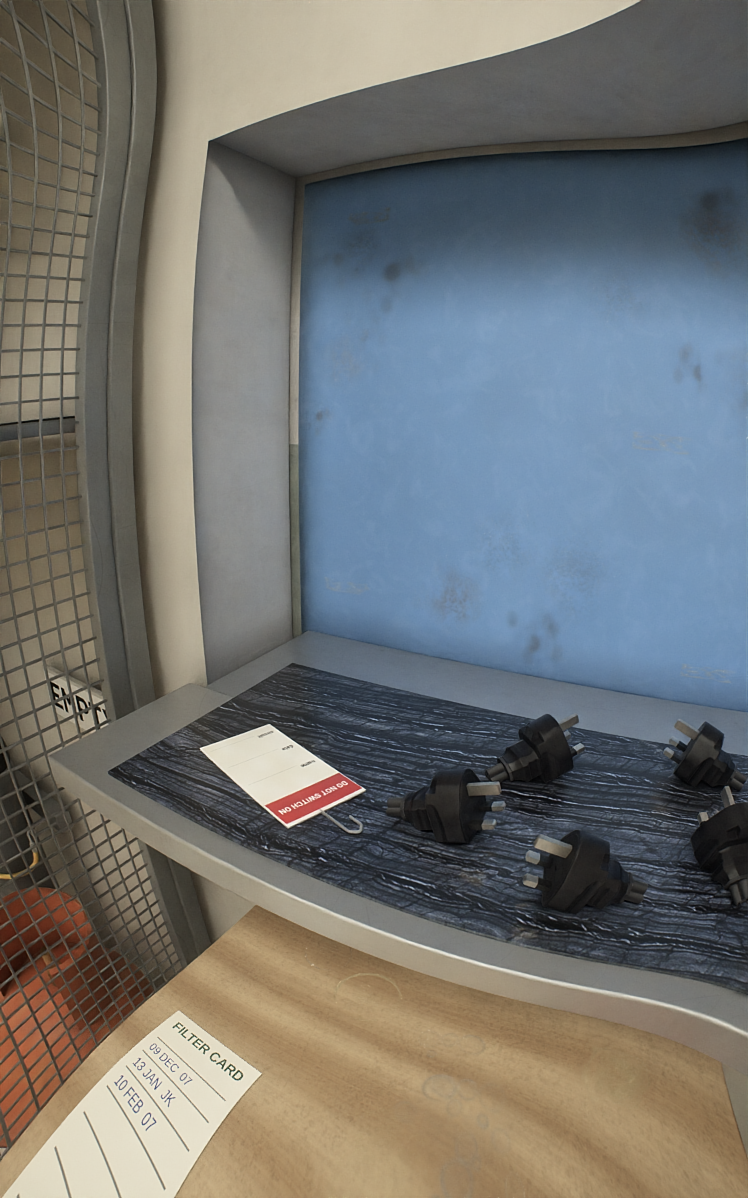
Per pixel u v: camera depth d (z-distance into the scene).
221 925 0.762
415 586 0.698
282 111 0.411
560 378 0.560
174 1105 0.317
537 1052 0.367
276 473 0.696
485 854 0.360
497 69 0.347
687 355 0.490
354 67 0.369
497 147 0.496
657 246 0.469
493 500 0.627
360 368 0.663
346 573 0.740
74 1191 0.282
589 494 0.576
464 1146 0.300
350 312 0.651
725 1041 0.206
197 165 0.469
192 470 0.555
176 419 0.551
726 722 0.515
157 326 0.538
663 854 0.338
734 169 0.406
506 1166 0.291
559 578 0.612
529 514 0.612
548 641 0.634
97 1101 0.317
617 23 0.296
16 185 0.627
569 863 0.294
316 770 0.456
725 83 0.341
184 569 0.592
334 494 0.721
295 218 0.631
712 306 0.461
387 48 0.352
